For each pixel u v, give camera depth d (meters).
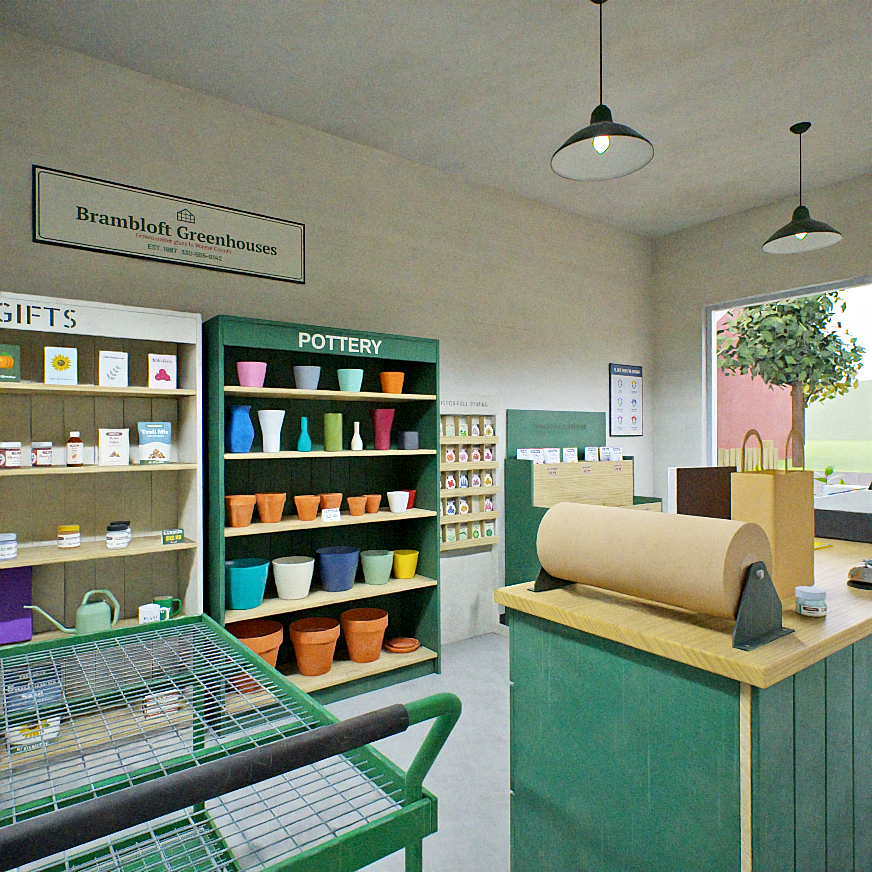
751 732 1.077
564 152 2.371
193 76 2.846
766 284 4.453
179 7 2.389
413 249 3.730
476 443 3.937
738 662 1.061
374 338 3.126
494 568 4.066
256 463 3.123
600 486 4.384
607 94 3.011
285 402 3.217
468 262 3.992
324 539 3.351
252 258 3.112
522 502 4.032
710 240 4.795
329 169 3.392
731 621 1.288
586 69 2.805
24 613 2.435
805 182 4.071
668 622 1.283
